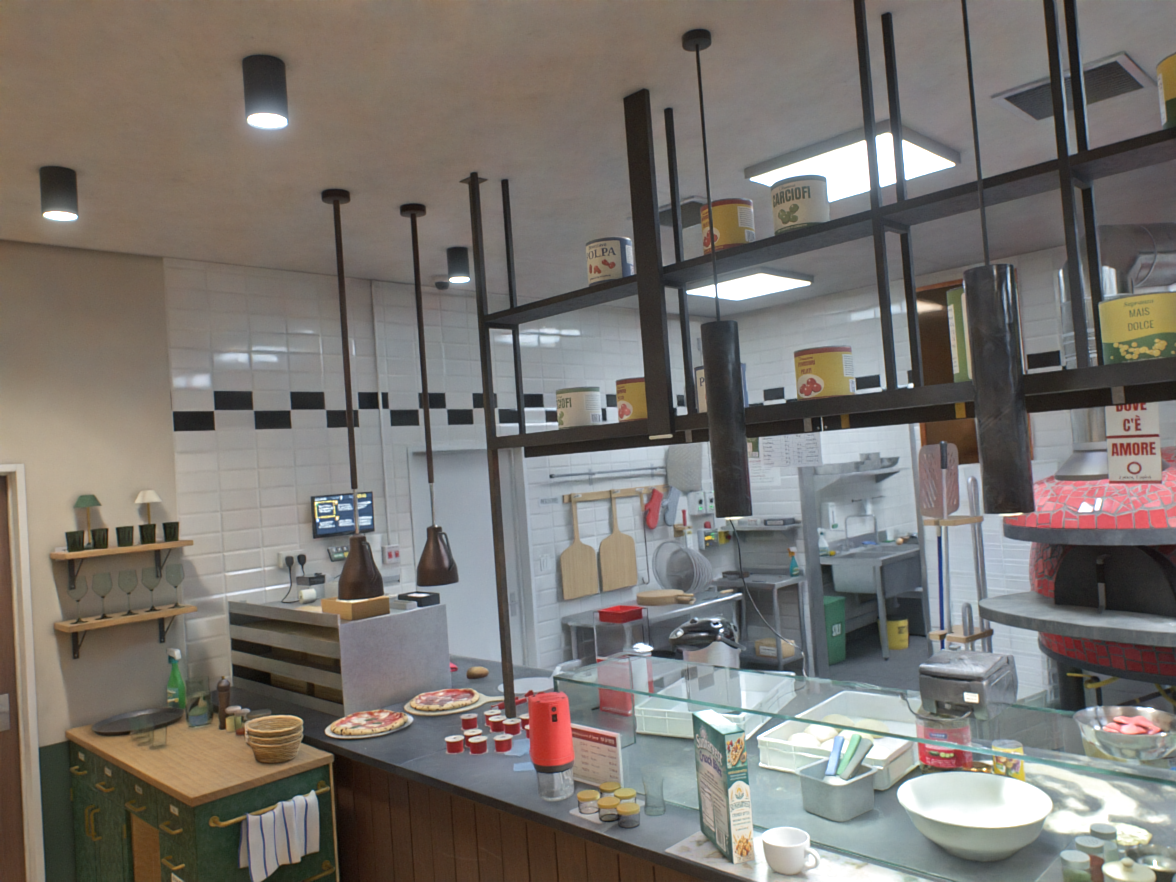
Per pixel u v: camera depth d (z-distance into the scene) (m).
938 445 4.364
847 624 8.526
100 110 2.618
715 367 2.352
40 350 3.874
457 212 3.894
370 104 2.714
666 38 2.429
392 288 5.178
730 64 2.620
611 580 6.223
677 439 2.941
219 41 2.269
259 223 3.842
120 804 3.363
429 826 2.925
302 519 4.673
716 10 2.297
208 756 3.276
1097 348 2.040
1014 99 3.049
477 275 3.384
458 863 2.816
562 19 2.285
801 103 2.954
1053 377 1.965
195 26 2.187
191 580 4.250
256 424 4.536
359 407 4.964
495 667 4.327
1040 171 1.976
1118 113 3.268
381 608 3.775
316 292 4.832
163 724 3.728
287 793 3.081
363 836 3.219
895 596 8.607
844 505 8.660
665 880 2.211
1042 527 3.706
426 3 2.160
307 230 4.000
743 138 3.241
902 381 6.281
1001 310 1.848
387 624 3.763
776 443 2.678
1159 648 3.654
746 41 2.482
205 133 2.841
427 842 2.935
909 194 4.133
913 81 2.841
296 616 3.858
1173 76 1.810
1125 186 4.269
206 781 2.993
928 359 6.137
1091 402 2.070
